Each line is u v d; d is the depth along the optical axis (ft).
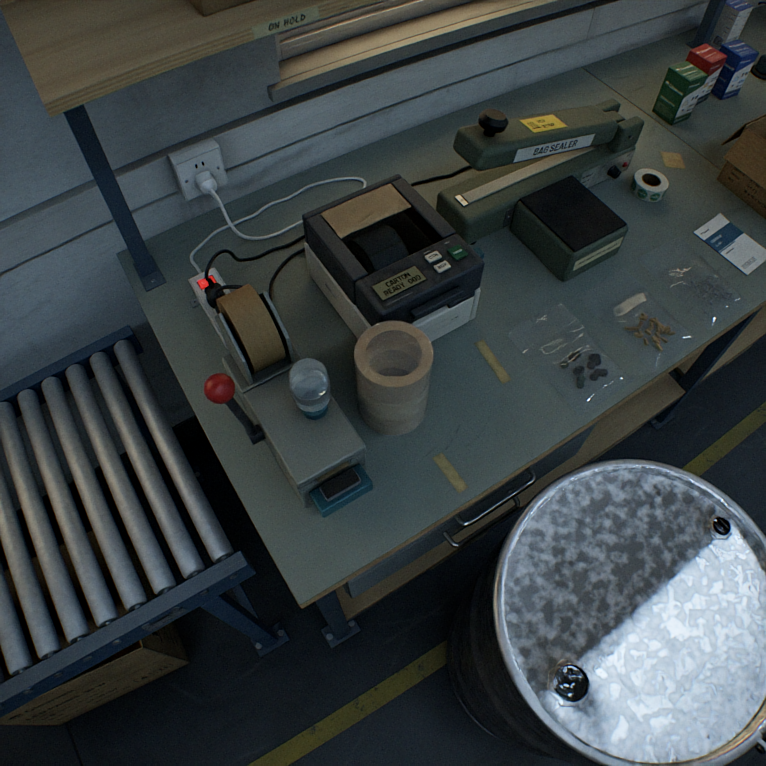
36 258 3.356
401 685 4.706
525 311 3.337
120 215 3.061
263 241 3.620
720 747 2.437
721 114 4.331
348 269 2.855
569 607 2.784
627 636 2.705
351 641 4.891
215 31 1.920
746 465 5.643
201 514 3.095
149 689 4.672
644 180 3.853
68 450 3.284
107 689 4.276
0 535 3.038
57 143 2.914
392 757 4.427
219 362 3.181
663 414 5.768
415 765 4.395
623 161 3.768
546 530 2.981
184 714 4.578
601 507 3.036
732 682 2.577
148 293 3.428
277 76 3.356
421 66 3.770
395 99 3.878
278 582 5.145
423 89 3.938
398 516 2.751
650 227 3.679
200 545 5.309
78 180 3.146
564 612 2.773
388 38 3.627
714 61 4.048
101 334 4.124
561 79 4.518
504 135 3.106
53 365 3.603
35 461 4.719
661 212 3.751
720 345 4.698
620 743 2.466
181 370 3.158
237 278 3.474
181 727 4.526
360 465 2.649
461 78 4.040
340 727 4.542
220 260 3.548
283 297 3.398
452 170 3.938
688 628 2.713
